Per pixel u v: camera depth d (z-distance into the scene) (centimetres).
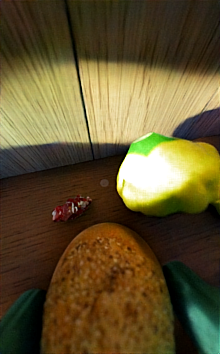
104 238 6.2
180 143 6.0
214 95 10.9
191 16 6.2
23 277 7.4
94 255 5.5
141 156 6.5
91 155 13.4
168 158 5.6
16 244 8.6
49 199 10.9
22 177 12.7
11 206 10.6
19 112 7.9
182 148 5.8
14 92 6.9
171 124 12.6
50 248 8.4
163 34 6.5
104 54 6.6
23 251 8.3
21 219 9.8
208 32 6.9
